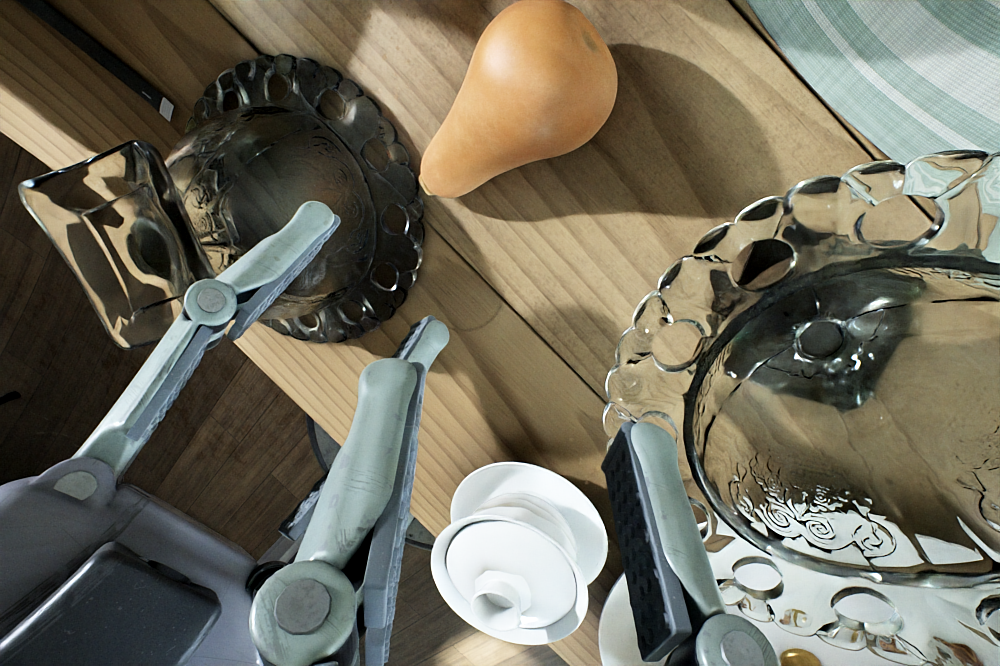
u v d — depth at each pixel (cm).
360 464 9.6
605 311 32.1
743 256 28.7
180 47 33.9
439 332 22.1
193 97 35.0
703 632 9.8
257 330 40.7
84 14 35.1
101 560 12.2
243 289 17.3
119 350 160.2
